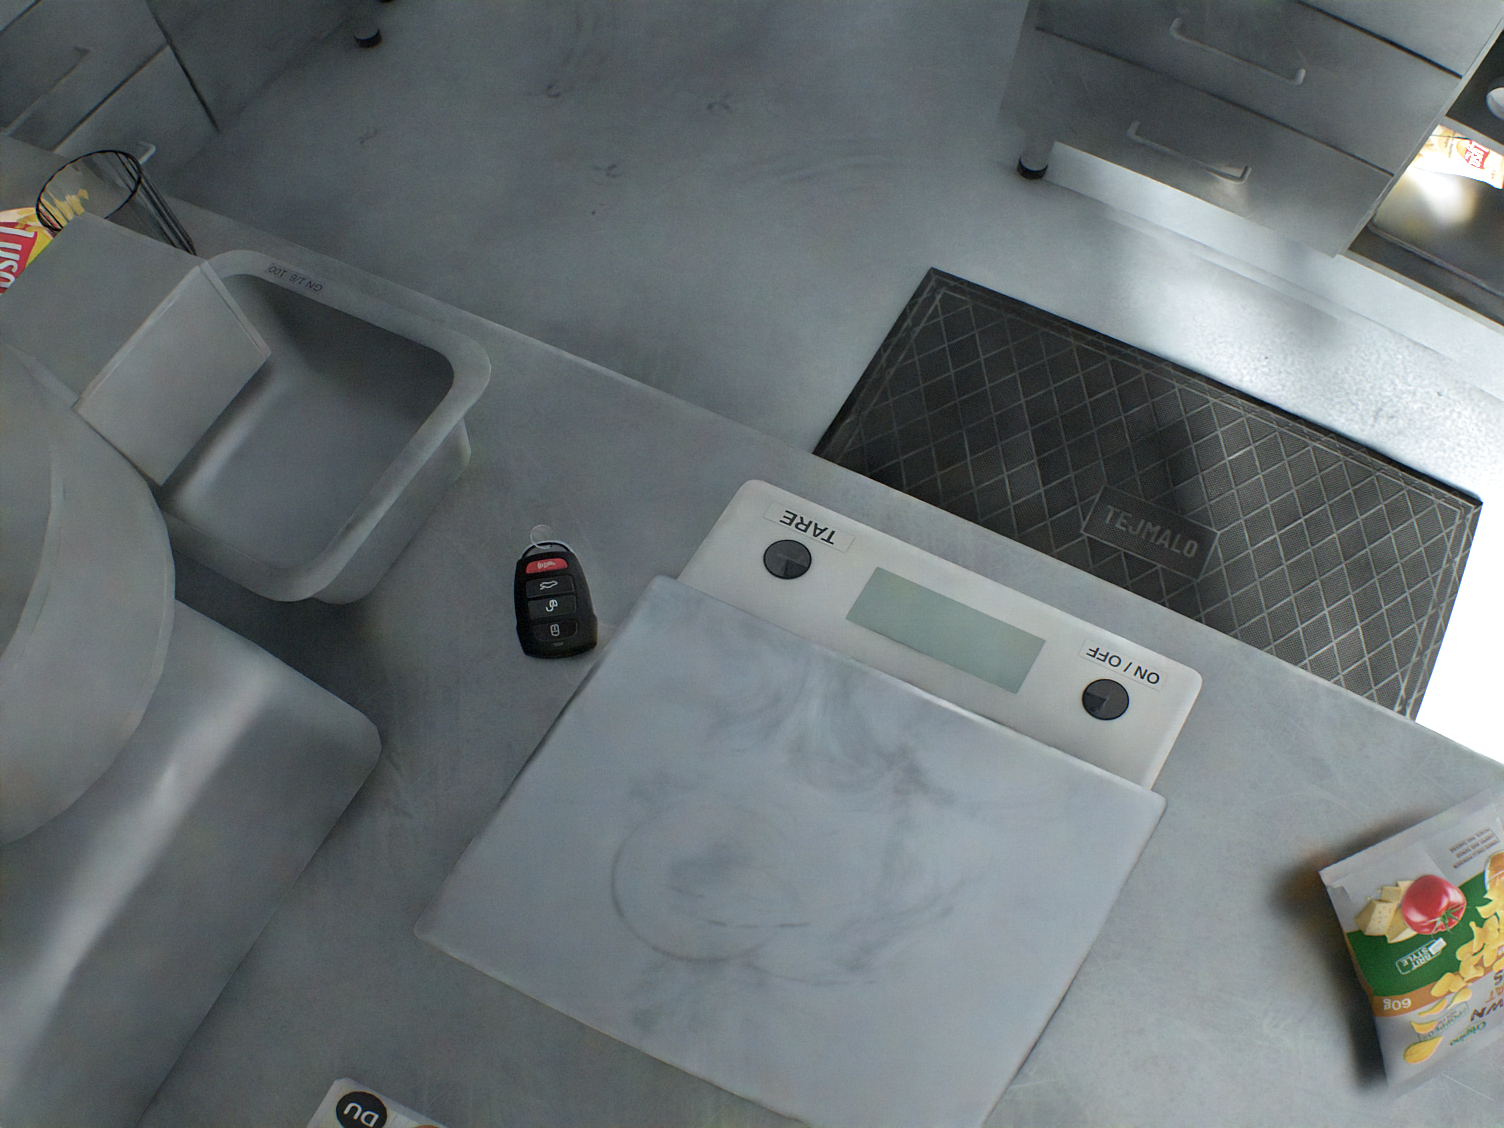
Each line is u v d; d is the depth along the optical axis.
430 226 1.762
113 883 0.382
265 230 1.766
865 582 0.569
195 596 0.614
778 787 0.493
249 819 0.451
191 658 0.406
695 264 1.730
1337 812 0.568
